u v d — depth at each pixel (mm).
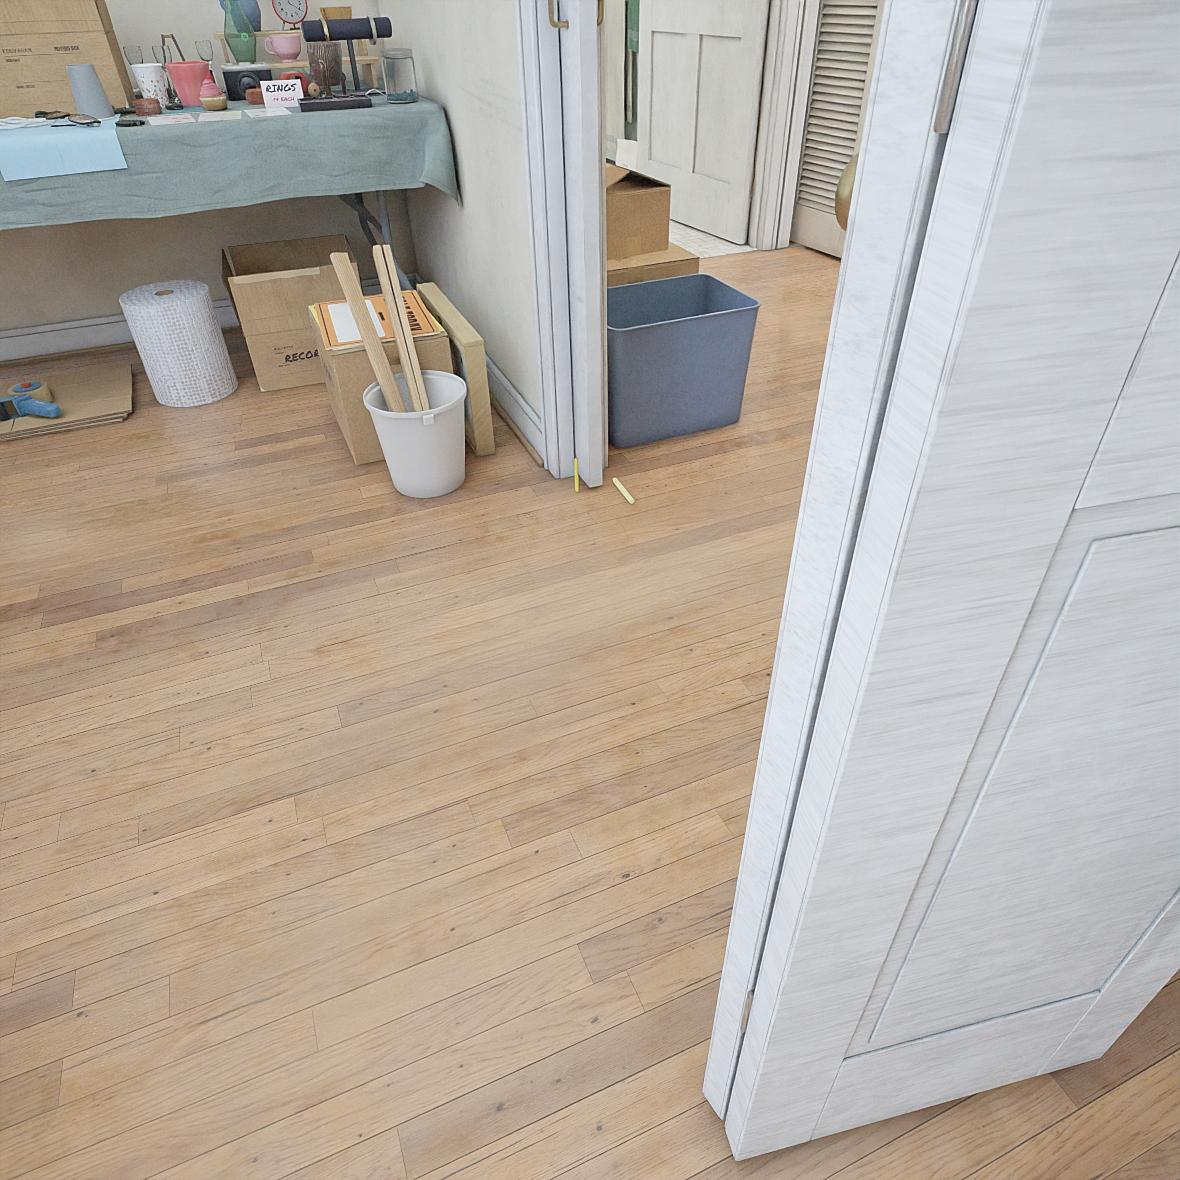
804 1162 850
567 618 1571
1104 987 771
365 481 2012
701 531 1802
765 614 1568
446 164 2095
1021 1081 907
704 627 1541
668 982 1004
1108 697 463
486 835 1181
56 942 1063
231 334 2863
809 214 3473
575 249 1643
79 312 2685
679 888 1106
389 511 1898
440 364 2018
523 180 1702
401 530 1832
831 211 3367
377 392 1910
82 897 1115
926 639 393
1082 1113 881
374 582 1677
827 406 376
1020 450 333
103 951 1052
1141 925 701
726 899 1091
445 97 2088
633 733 1331
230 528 1854
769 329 2788
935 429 316
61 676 1471
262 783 1266
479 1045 950
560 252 1674
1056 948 681
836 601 420
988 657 413
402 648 1512
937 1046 761
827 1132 849
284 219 2766
